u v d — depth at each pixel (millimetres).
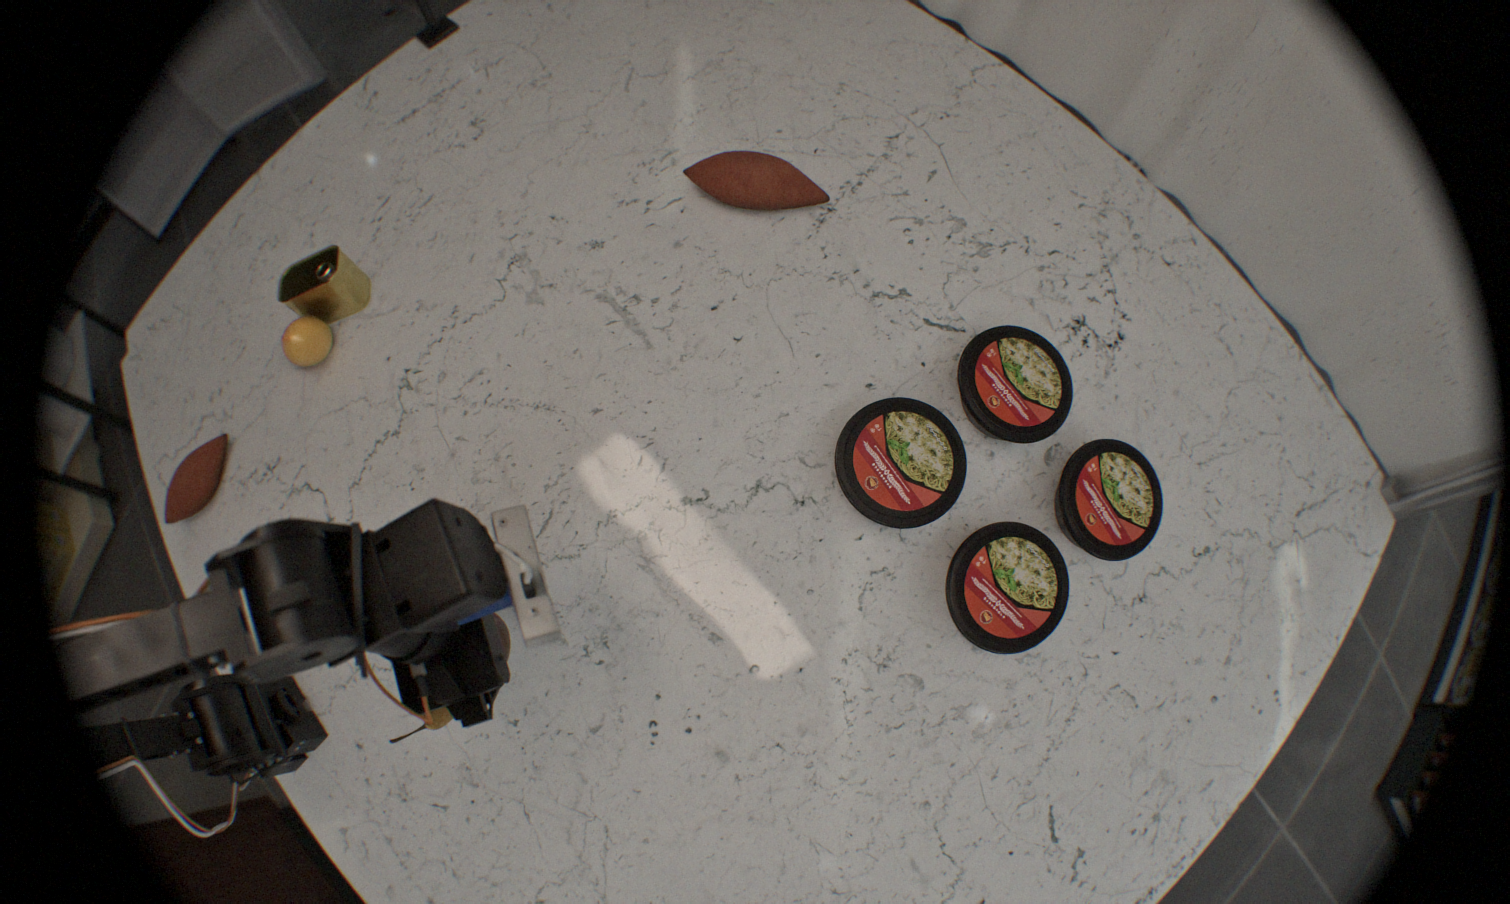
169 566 1329
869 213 687
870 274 670
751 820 557
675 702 581
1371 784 1159
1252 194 581
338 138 741
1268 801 1183
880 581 604
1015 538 560
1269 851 1148
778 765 568
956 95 730
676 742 573
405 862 538
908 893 537
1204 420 636
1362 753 1186
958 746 570
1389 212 409
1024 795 557
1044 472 624
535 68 750
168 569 1327
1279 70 423
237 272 695
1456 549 1304
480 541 374
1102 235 685
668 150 709
